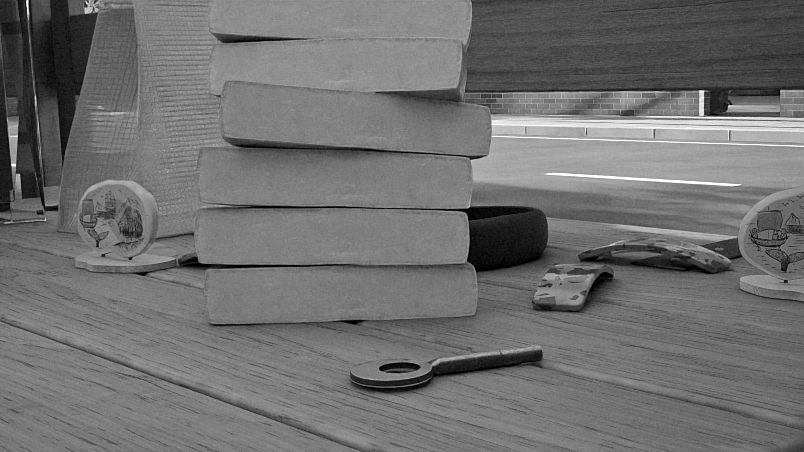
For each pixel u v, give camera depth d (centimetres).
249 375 47.5
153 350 52.4
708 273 66.6
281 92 55.0
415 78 55.7
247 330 55.8
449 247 56.4
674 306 58.0
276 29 58.3
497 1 103.4
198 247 56.8
